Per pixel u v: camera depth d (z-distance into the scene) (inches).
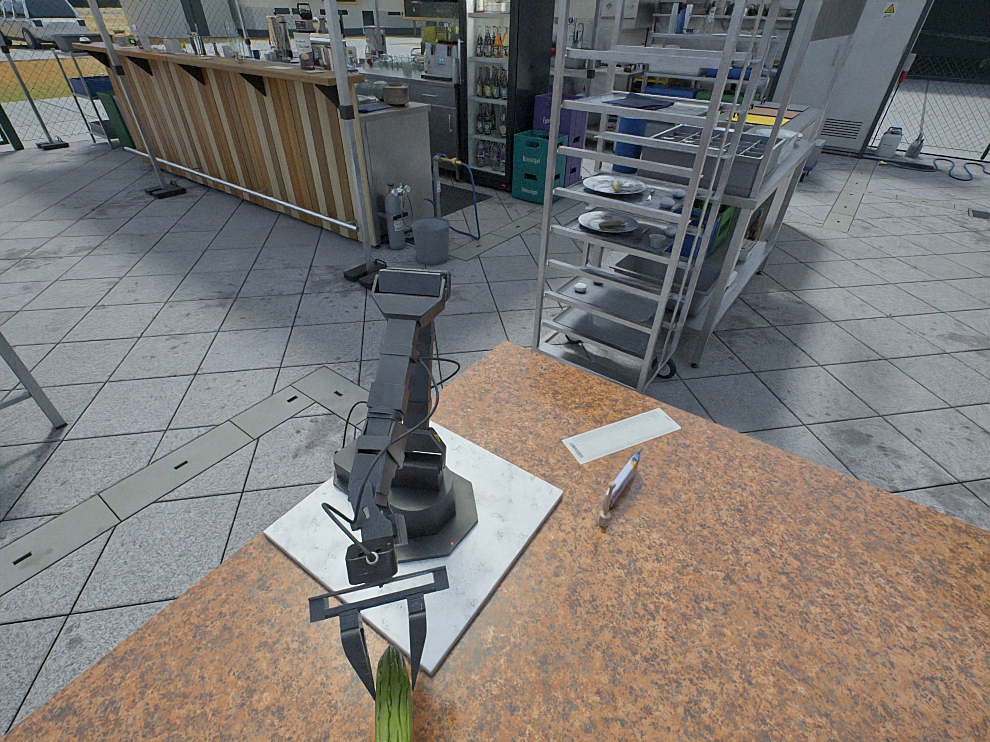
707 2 272.88
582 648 28.05
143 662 26.98
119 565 61.54
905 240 157.55
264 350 100.21
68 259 133.16
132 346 100.66
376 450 22.93
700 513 35.81
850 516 35.87
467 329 108.39
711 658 27.76
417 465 30.99
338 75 99.25
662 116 59.65
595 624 29.17
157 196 174.12
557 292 84.25
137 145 203.82
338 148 129.28
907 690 26.65
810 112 141.31
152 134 190.56
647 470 39.06
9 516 66.98
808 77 244.39
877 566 32.64
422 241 130.44
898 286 130.35
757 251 125.54
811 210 180.00
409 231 154.29
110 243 142.40
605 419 43.84
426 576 30.81
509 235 153.90
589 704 25.80
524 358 51.25
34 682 50.90
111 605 57.48
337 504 35.11
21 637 54.37
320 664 27.09
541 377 48.66
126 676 26.41
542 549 33.15
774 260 142.48
